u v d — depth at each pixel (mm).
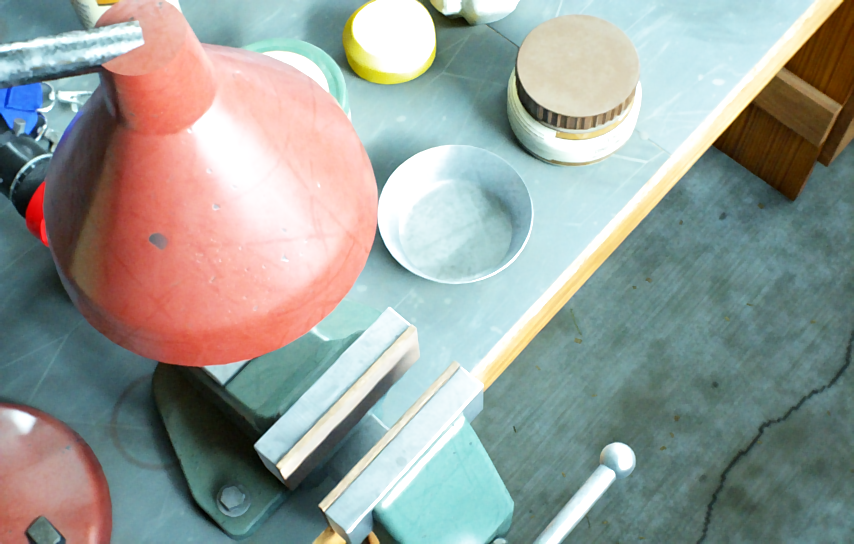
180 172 419
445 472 598
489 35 885
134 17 393
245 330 459
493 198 825
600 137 804
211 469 740
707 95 854
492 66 874
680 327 1795
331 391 599
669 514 1679
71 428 764
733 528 1667
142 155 416
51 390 784
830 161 1744
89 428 772
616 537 1669
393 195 810
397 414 766
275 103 445
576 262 813
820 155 1749
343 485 577
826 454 1704
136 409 776
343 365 605
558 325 1806
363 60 849
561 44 803
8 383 788
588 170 834
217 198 428
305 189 451
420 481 586
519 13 892
